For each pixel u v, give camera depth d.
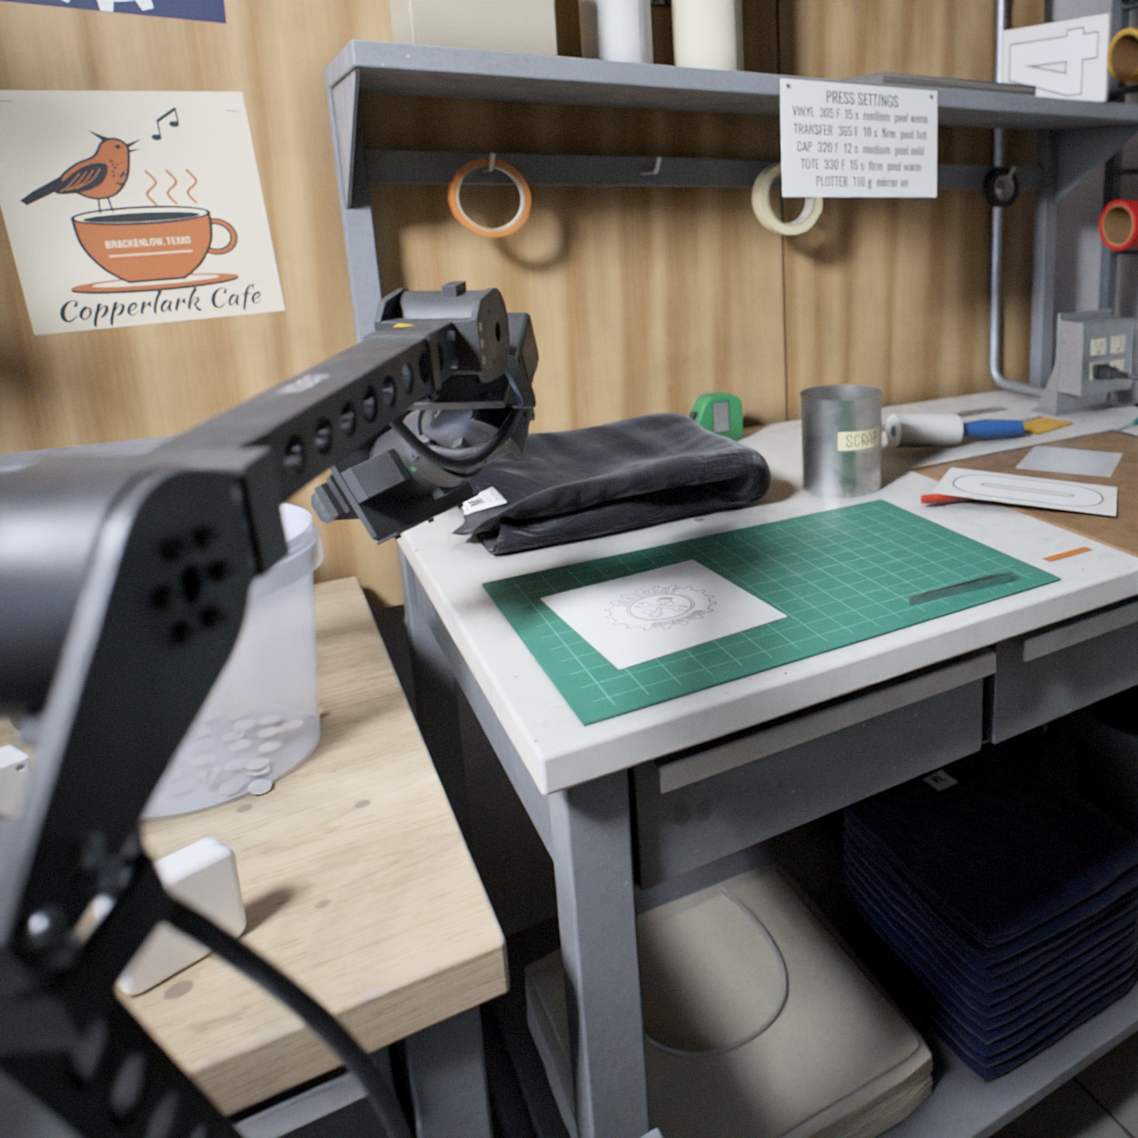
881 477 1.201
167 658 0.269
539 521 0.985
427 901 0.659
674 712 0.673
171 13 1.047
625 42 1.182
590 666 0.732
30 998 0.220
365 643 1.044
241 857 0.704
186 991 0.584
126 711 0.251
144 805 0.257
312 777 0.801
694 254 1.442
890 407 1.664
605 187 1.349
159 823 0.742
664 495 1.072
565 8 1.278
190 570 0.285
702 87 1.116
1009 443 1.418
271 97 1.112
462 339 0.609
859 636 0.783
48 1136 0.259
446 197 1.235
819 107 1.206
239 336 1.134
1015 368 1.860
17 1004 0.219
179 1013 0.569
